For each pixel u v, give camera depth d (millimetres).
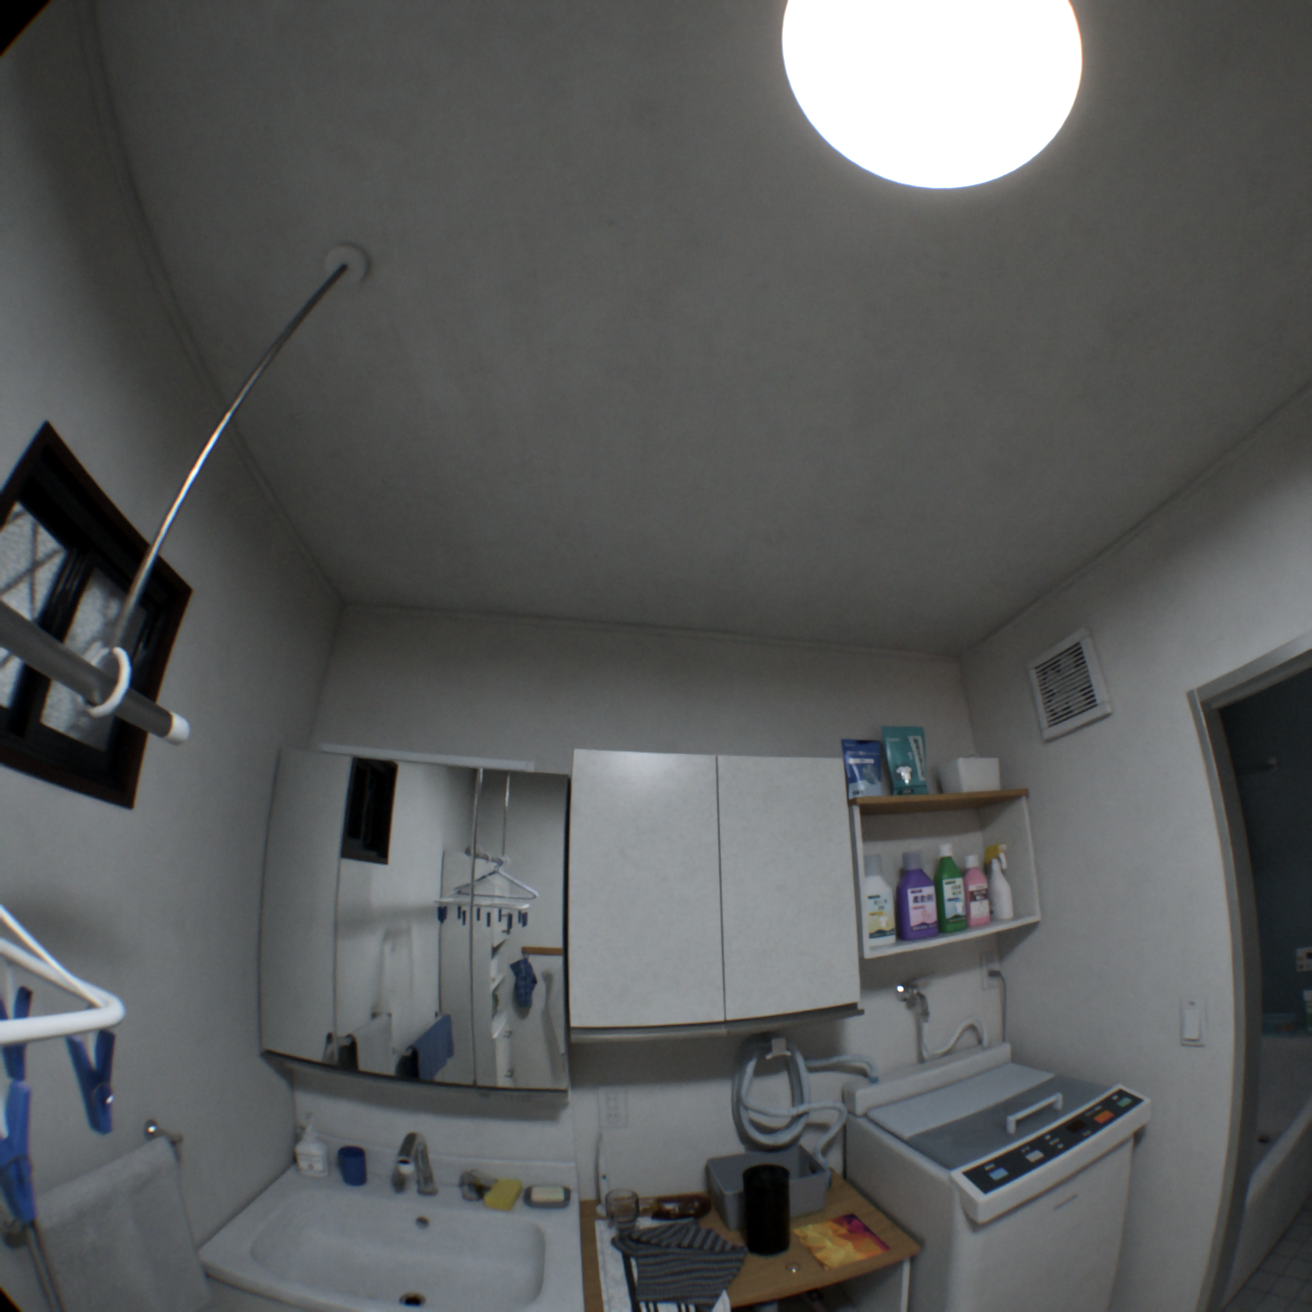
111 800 439
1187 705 944
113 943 391
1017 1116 786
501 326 644
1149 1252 544
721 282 615
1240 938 704
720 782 1191
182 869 602
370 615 1334
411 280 540
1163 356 636
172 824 590
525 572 1261
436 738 1269
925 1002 1220
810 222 529
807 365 753
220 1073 555
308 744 1145
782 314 666
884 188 476
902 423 863
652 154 437
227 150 262
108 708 233
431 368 689
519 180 444
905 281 603
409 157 378
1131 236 460
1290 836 1503
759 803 1195
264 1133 615
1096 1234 591
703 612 1495
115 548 447
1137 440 832
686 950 1025
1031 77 259
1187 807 913
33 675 317
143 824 513
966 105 306
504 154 408
